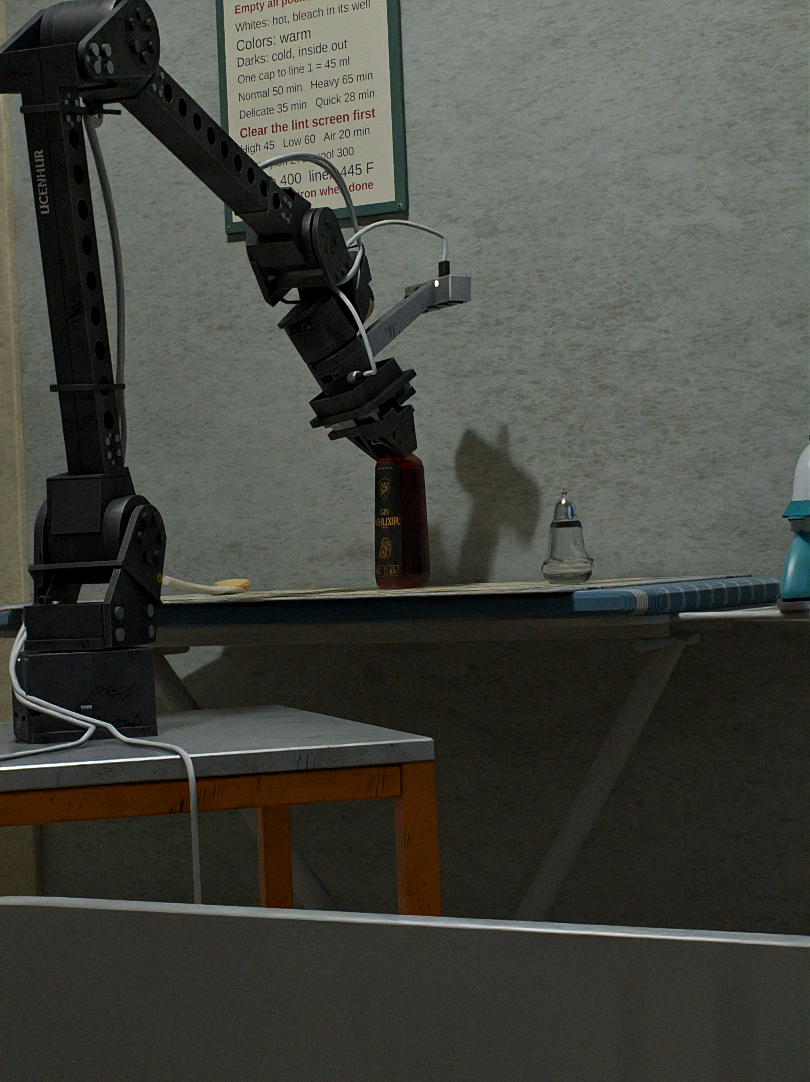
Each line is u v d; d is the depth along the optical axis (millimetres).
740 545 2268
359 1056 508
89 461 1783
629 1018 475
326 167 2178
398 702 2472
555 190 2365
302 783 1592
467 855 2432
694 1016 468
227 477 2582
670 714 2310
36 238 2716
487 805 2419
